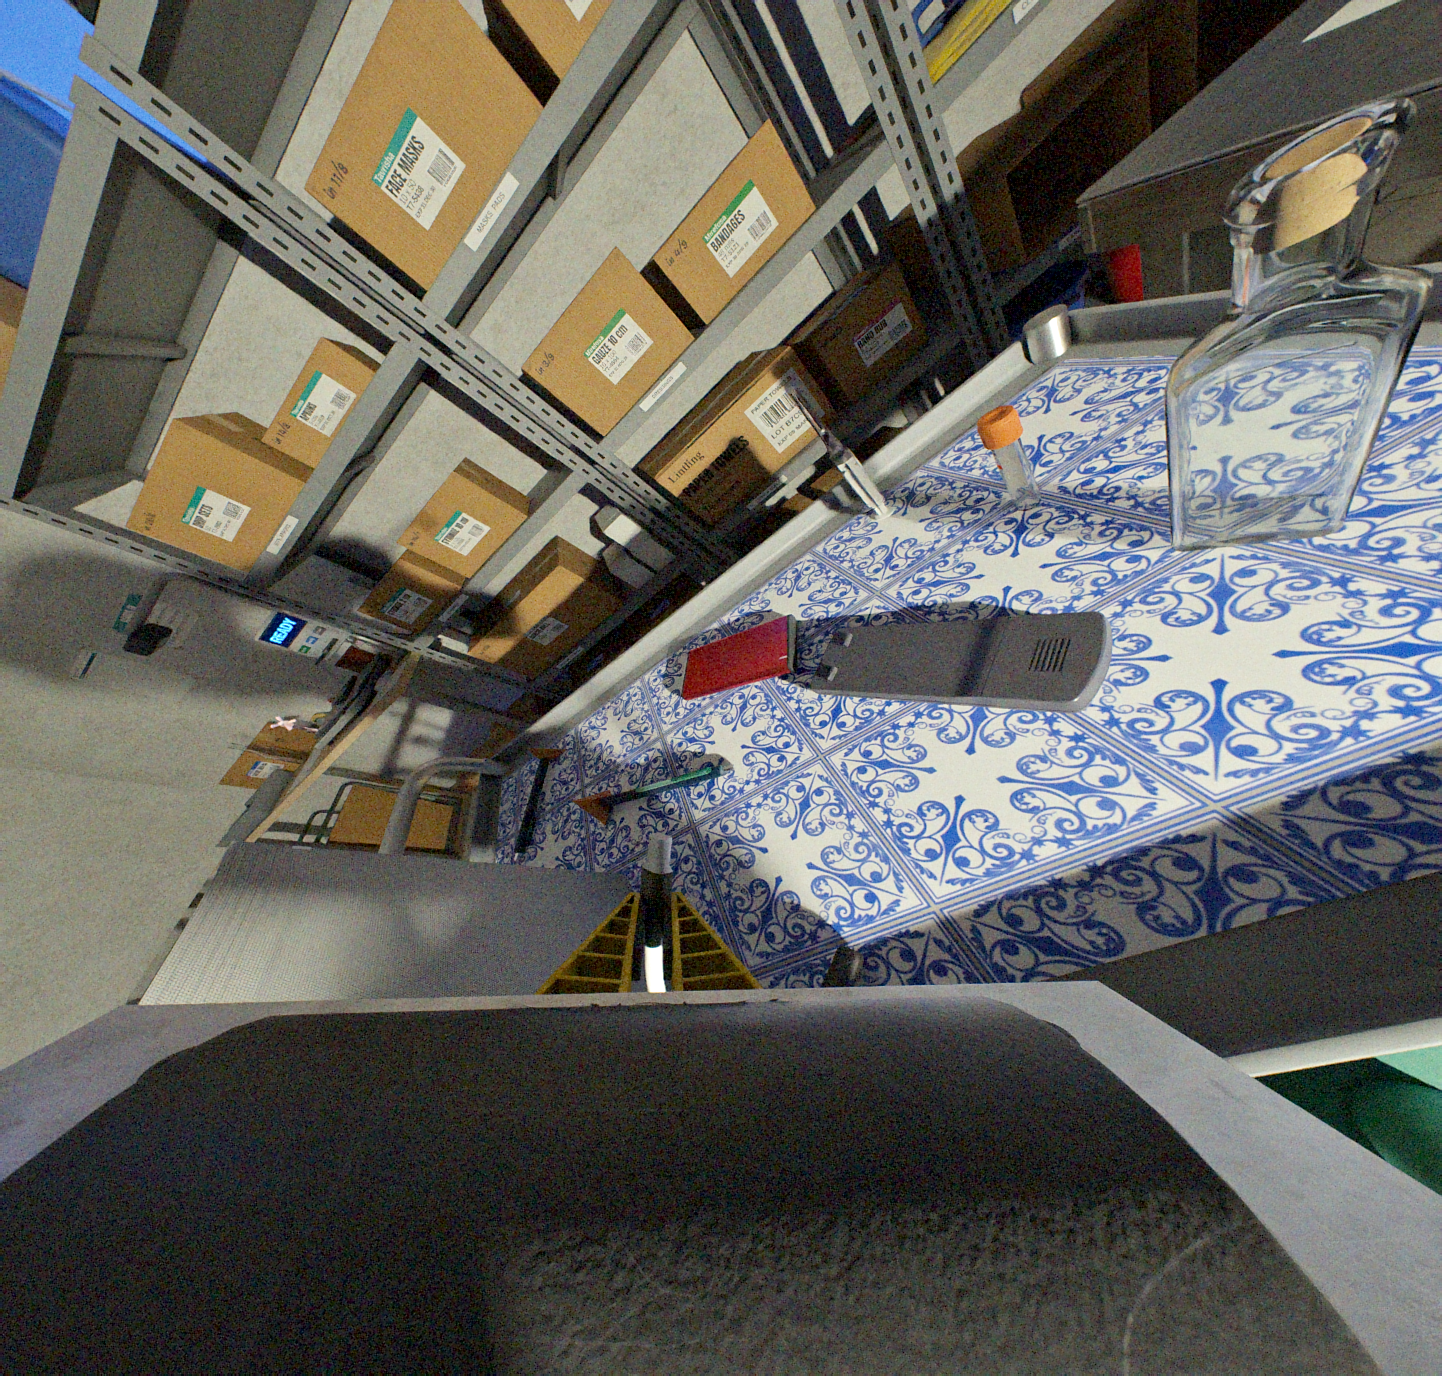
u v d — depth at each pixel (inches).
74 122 24.74
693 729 14.55
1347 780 5.63
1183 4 31.09
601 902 11.15
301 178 37.19
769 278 36.29
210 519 41.15
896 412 62.61
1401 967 4.79
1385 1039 4.22
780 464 49.48
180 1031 2.07
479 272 39.33
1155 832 6.49
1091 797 7.16
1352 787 5.58
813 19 36.78
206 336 42.78
